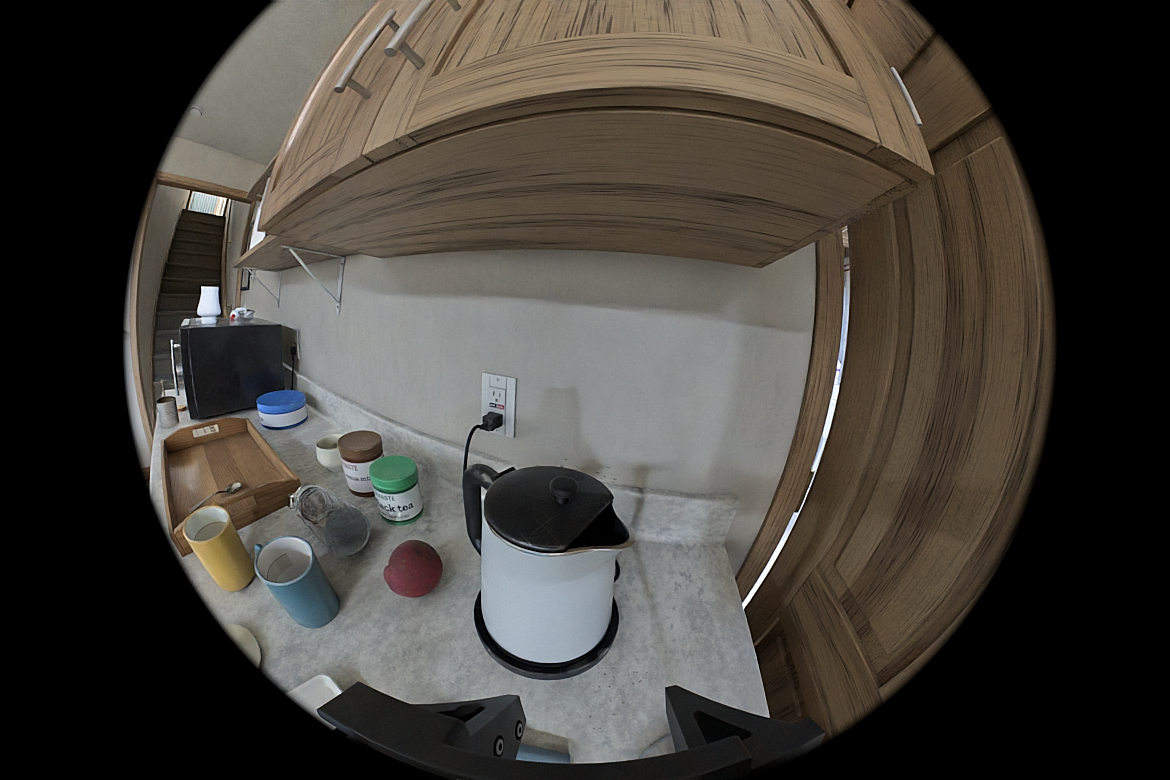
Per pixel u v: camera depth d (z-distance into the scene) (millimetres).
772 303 357
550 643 144
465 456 361
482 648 160
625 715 94
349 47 160
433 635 157
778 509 352
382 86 123
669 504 385
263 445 294
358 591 169
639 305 398
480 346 455
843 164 93
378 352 519
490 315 448
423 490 432
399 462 368
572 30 97
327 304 569
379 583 198
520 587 148
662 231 285
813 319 342
